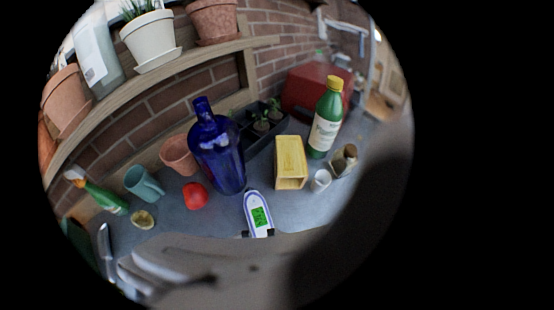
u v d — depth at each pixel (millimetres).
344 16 727
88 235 196
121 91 137
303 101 460
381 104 1422
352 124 465
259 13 363
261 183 303
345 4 539
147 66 173
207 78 406
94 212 274
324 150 275
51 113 68
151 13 116
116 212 262
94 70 187
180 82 361
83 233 176
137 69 177
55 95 66
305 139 363
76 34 103
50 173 69
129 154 356
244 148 387
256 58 476
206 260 67
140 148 375
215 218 263
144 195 280
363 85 887
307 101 445
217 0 158
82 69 158
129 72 244
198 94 417
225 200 292
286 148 280
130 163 325
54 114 74
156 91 330
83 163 248
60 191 174
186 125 390
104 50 179
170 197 320
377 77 1598
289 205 247
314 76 414
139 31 129
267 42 238
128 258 55
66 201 197
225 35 216
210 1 158
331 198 222
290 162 253
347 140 417
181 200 309
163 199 318
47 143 85
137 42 142
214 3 162
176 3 209
